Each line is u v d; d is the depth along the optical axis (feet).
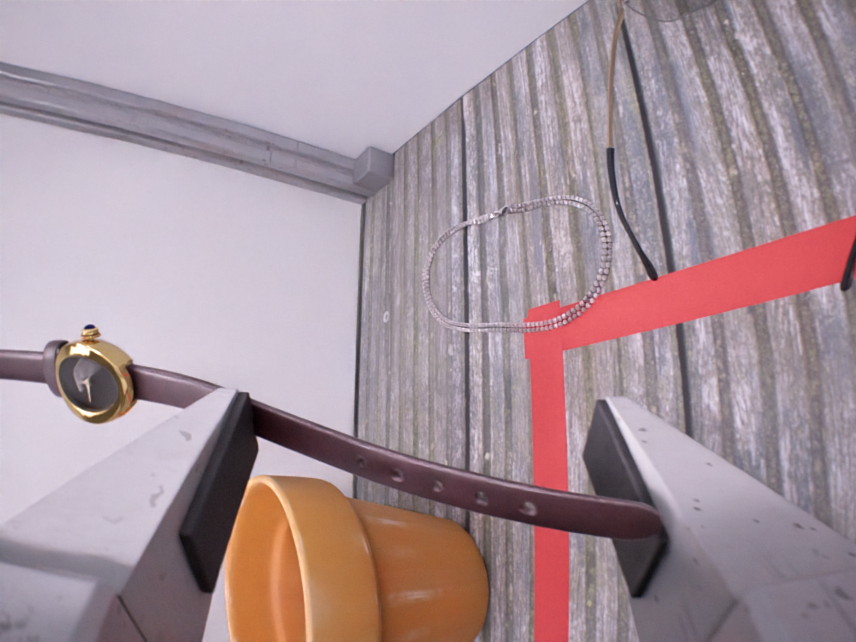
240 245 1.477
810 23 0.631
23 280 1.115
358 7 1.055
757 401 0.663
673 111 0.831
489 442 1.090
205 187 1.447
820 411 0.588
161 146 1.364
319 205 1.656
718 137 0.757
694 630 0.186
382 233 1.601
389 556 0.880
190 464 0.230
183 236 1.384
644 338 0.831
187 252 1.383
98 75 1.179
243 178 1.522
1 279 1.082
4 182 1.115
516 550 0.979
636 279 0.859
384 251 1.574
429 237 1.387
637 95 0.897
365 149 1.600
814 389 0.599
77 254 1.207
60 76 1.151
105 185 1.278
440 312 1.298
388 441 1.403
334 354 1.581
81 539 0.177
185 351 1.329
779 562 0.177
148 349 1.274
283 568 1.112
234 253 1.462
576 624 0.835
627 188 0.896
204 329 1.371
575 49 1.040
